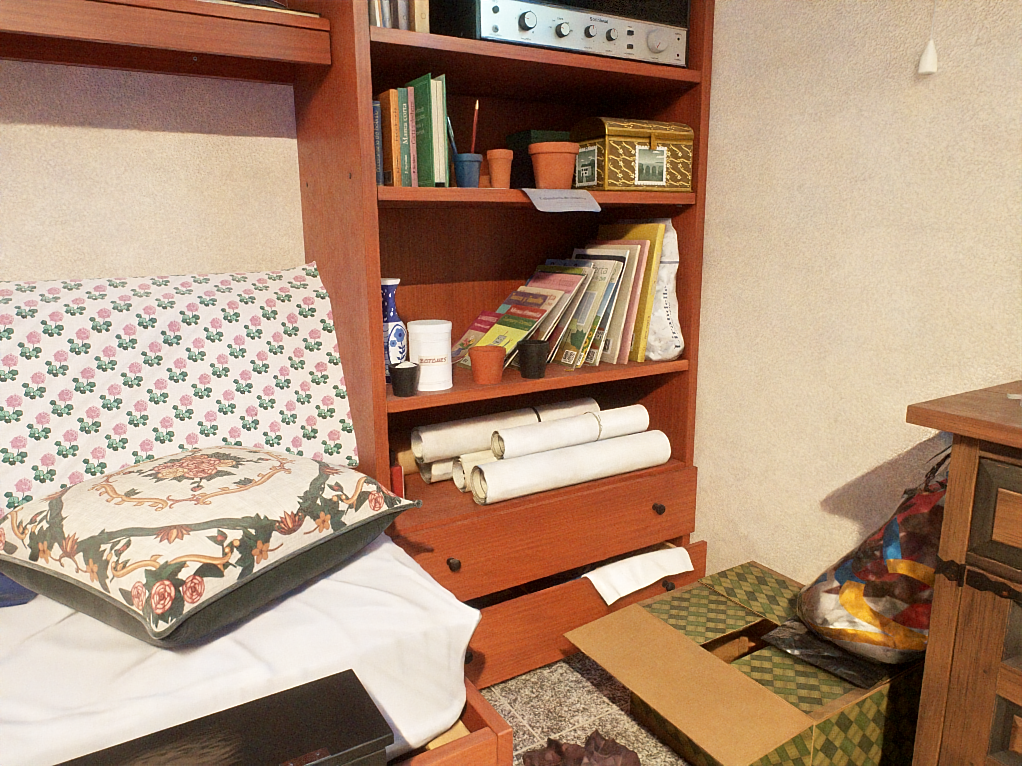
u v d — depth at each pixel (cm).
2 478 120.3
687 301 177.3
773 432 165.3
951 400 101.2
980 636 96.6
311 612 94.6
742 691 120.1
